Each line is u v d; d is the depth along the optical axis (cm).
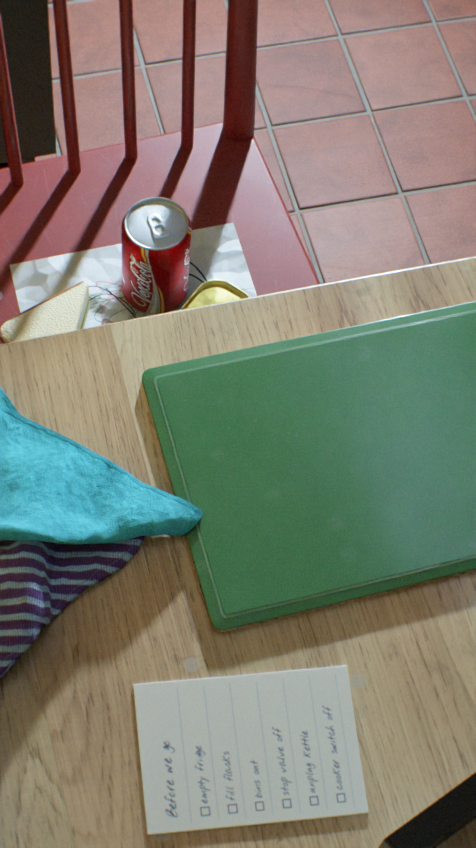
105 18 231.8
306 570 107.8
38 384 114.2
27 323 146.8
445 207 218.6
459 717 104.0
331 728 102.9
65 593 105.6
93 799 99.8
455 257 214.5
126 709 102.8
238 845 98.9
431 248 215.0
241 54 154.1
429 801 101.1
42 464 108.7
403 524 109.9
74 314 147.6
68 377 114.6
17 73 184.0
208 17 233.0
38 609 103.0
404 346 117.0
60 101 223.3
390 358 116.4
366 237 215.2
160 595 106.9
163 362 115.7
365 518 110.0
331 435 113.0
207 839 99.0
